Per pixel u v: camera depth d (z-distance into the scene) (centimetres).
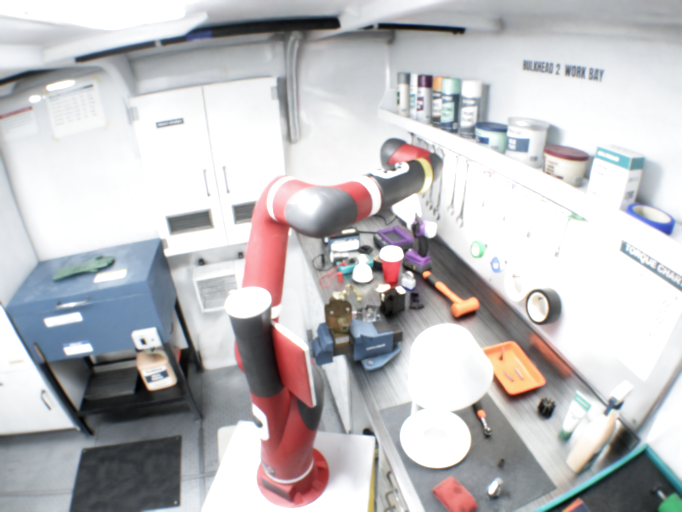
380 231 196.9
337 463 101.0
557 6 70.2
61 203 173.9
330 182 217.9
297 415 80.2
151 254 177.1
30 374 161.7
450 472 87.8
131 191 184.8
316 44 177.7
